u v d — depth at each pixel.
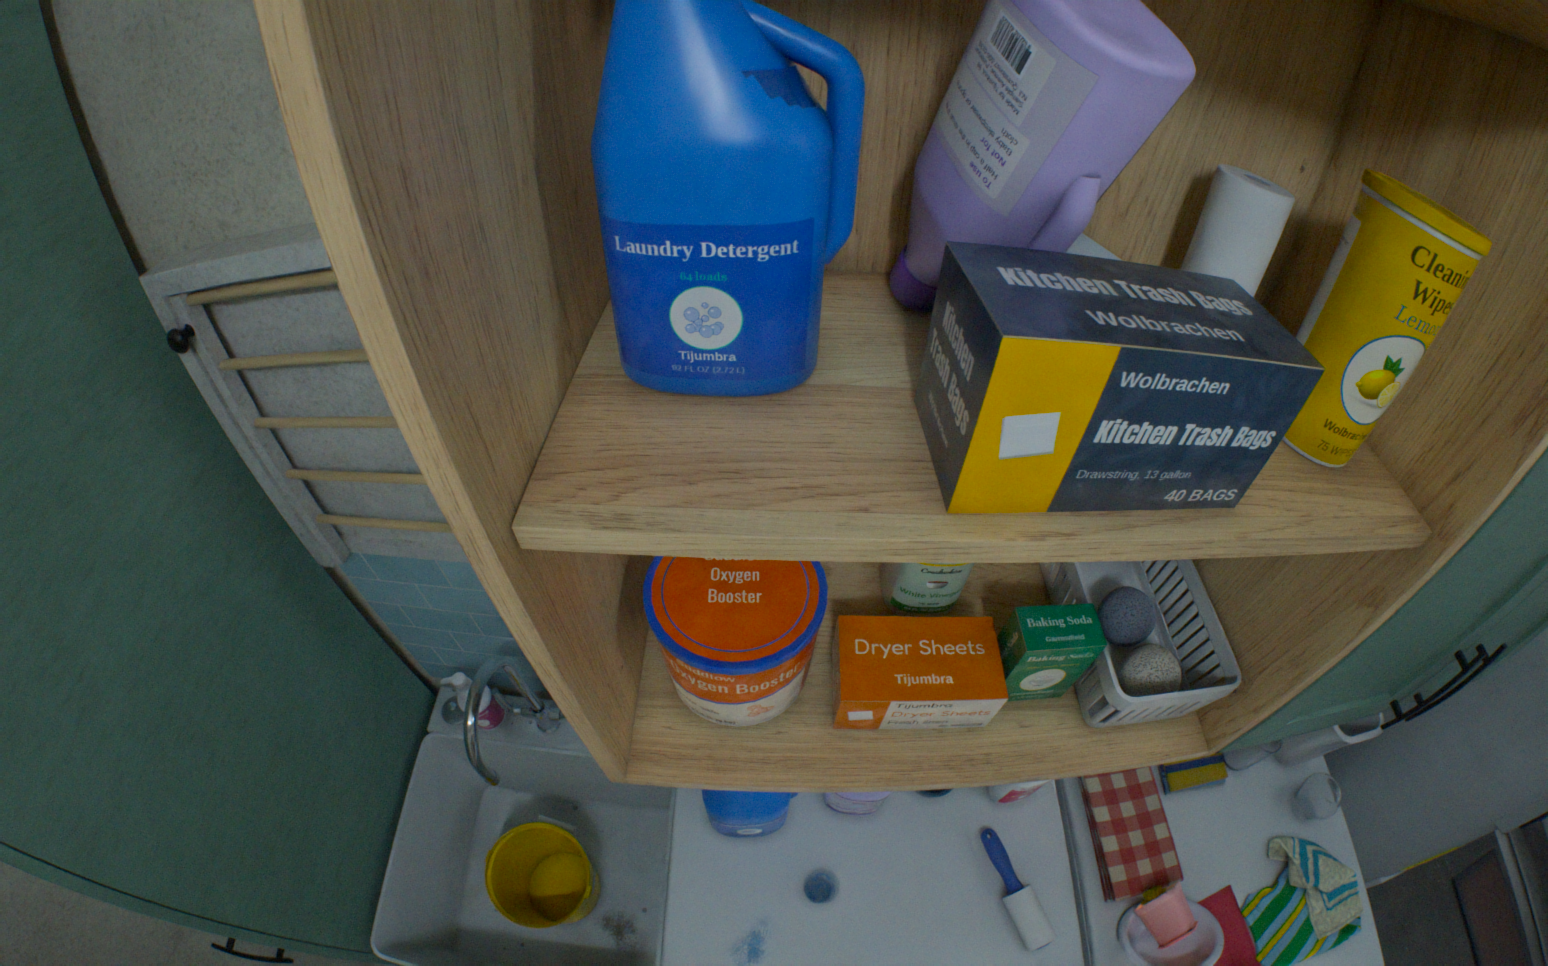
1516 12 0.117
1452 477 0.275
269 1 0.104
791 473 0.325
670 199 0.281
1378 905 1.232
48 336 0.342
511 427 0.295
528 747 1.095
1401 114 0.274
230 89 0.359
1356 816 0.948
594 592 0.454
